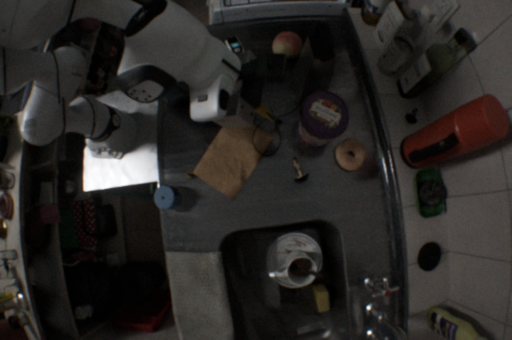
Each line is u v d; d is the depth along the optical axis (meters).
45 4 0.143
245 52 0.397
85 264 0.871
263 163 0.573
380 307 0.507
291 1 0.701
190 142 0.581
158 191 0.433
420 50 0.513
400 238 0.506
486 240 0.356
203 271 0.521
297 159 0.575
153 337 0.853
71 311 0.701
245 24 0.649
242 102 0.383
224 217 0.550
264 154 0.565
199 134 0.585
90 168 0.685
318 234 0.687
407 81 0.513
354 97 0.606
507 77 0.262
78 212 1.016
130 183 0.677
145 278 1.058
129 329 0.891
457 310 0.420
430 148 0.370
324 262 0.668
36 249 0.722
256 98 0.383
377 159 0.576
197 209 0.552
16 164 0.548
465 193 0.431
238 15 0.725
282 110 0.597
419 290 0.475
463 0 0.303
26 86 0.604
